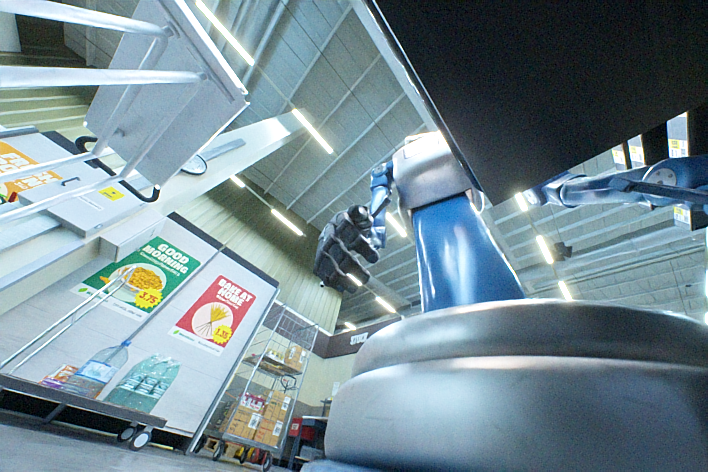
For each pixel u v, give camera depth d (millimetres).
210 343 2263
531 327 182
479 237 707
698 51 344
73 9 397
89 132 4734
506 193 549
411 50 402
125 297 1950
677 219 761
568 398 126
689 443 101
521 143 470
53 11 374
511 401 135
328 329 7198
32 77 328
